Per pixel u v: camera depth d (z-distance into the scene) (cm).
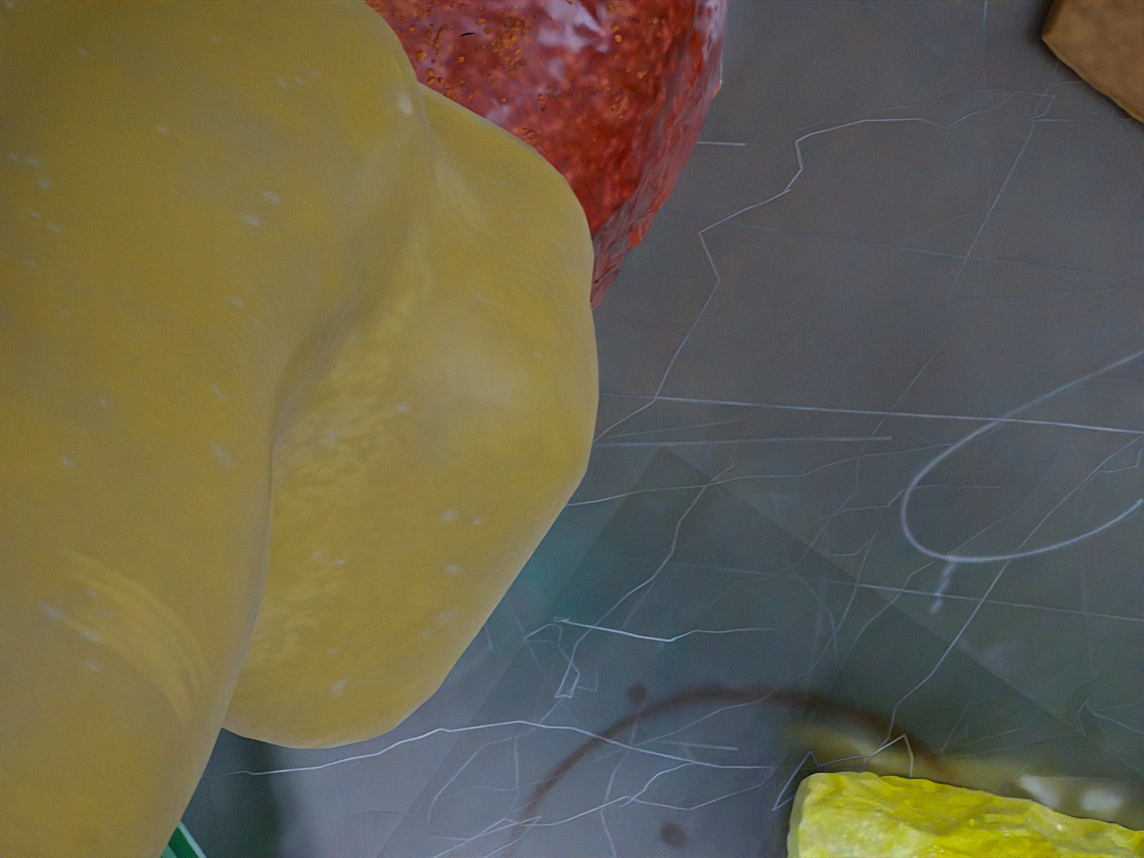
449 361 8.7
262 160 8.1
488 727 31.2
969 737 31.4
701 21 26.4
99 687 6.5
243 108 8.1
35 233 7.5
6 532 6.6
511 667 31.1
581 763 31.3
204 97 8.1
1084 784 31.5
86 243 7.6
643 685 31.2
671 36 24.9
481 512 9.0
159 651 6.6
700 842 31.5
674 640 31.1
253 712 9.4
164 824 6.6
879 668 31.2
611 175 25.0
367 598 9.1
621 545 31.0
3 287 7.2
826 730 31.3
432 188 8.9
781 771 31.4
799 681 31.2
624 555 31.0
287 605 9.0
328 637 9.2
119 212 7.7
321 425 8.6
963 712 31.3
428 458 8.8
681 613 31.1
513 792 31.4
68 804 6.3
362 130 8.4
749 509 30.9
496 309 8.9
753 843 31.5
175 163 7.9
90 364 7.1
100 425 7.0
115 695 6.5
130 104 7.9
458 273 8.9
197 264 7.7
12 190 7.6
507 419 8.8
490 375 8.8
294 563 8.9
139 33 8.1
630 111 24.8
